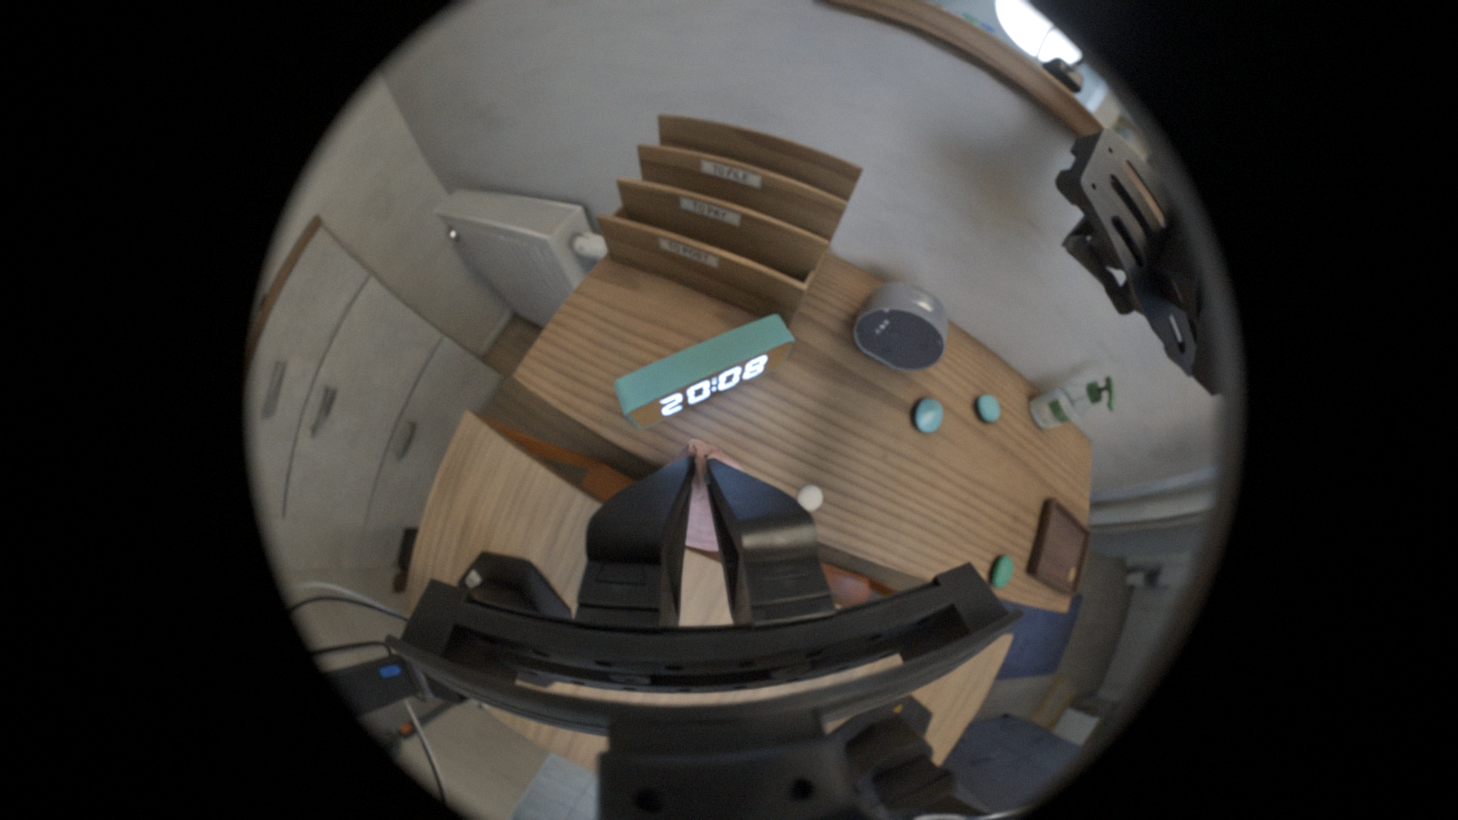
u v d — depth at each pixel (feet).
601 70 0.645
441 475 1.014
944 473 0.983
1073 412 0.882
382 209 1.071
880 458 0.976
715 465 0.394
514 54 0.474
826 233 0.921
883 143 0.694
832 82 0.560
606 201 1.467
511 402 3.467
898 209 0.902
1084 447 1.134
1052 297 0.778
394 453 1.847
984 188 0.634
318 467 0.805
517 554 0.982
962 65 0.316
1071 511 0.915
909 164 0.718
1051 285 0.743
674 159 0.841
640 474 3.419
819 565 0.218
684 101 0.774
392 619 1.441
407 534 2.540
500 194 1.472
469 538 0.956
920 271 1.102
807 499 0.906
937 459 0.997
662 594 0.196
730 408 0.974
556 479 1.108
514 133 1.006
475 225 1.443
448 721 0.884
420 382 2.050
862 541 0.885
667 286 1.093
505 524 1.012
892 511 0.924
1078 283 0.642
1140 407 0.718
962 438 1.036
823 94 0.613
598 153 1.119
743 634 0.165
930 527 0.917
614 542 0.203
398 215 1.304
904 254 1.072
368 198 0.835
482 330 3.380
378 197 0.946
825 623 0.173
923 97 0.478
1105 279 0.287
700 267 0.955
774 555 0.222
